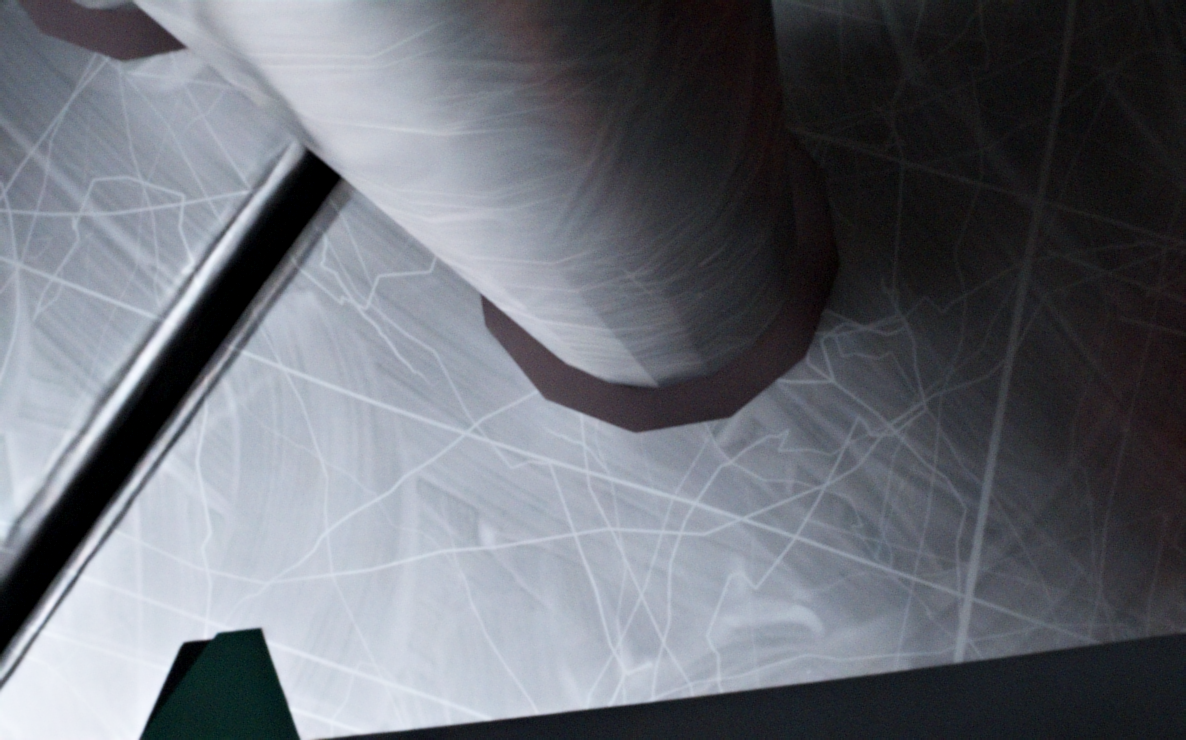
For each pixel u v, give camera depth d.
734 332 0.214
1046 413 0.235
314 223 0.248
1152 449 0.233
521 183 0.118
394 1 0.081
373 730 0.240
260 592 0.243
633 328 0.184
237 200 0.249
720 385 0.234
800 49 0.242
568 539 0.240
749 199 0.163
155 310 0.248
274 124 0.249
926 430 0.236
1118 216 0.236
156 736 0.089
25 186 0.252
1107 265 0.236
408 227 0.146
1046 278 0.236
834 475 0.237
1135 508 0.233
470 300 0.244
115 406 0.249
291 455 0.244
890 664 0.234
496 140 0.107
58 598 0.246
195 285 0.249
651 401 0.235
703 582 0.238
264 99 0.105
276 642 0.242
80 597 0.246
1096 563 0.233
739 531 0.238
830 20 0.242
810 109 0.241
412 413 0.243
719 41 0.117
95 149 0.251
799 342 0.236
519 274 0.152
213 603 0.244
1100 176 0.237
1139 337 0.235
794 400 0.238
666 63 0.109
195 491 0.245
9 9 0.255
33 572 0.256
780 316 0.233
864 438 0.237
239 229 0.249
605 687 0.238
